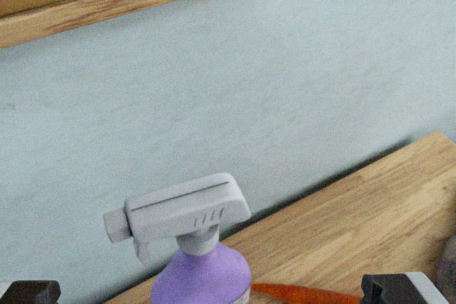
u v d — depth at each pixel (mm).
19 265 367
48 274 402
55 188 321
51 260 388
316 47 367
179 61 293
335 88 435
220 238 563
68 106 271
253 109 384
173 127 342
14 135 266
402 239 526
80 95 270
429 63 511
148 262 291
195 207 251
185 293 338
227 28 295
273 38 328
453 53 527
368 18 377
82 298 475
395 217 546
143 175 368
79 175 324
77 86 264
